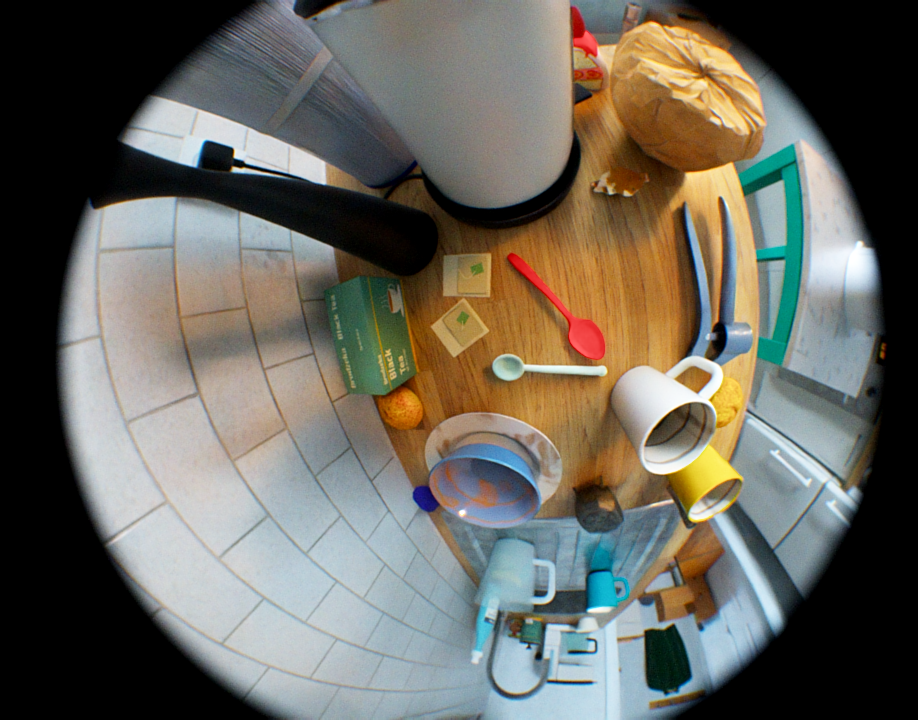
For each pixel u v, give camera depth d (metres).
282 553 0.119
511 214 0.181
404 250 0.188
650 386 0.152
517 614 0.546
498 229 0.204
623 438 0.223
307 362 0.225
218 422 0.110
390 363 0.223
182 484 0.061
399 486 0.338
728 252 0.109
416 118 0.069
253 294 0.159
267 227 0.167
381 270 0.257
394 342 0.232
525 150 0.097
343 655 0.090
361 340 0.199
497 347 0.241
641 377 0.172
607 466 0.239
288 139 0.091
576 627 0.461
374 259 0.179
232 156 0.083
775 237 0.323
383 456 0.322
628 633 0.666
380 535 0.259
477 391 0.264
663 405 0.123
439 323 0.252
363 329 0.194
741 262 0.118
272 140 0.136
